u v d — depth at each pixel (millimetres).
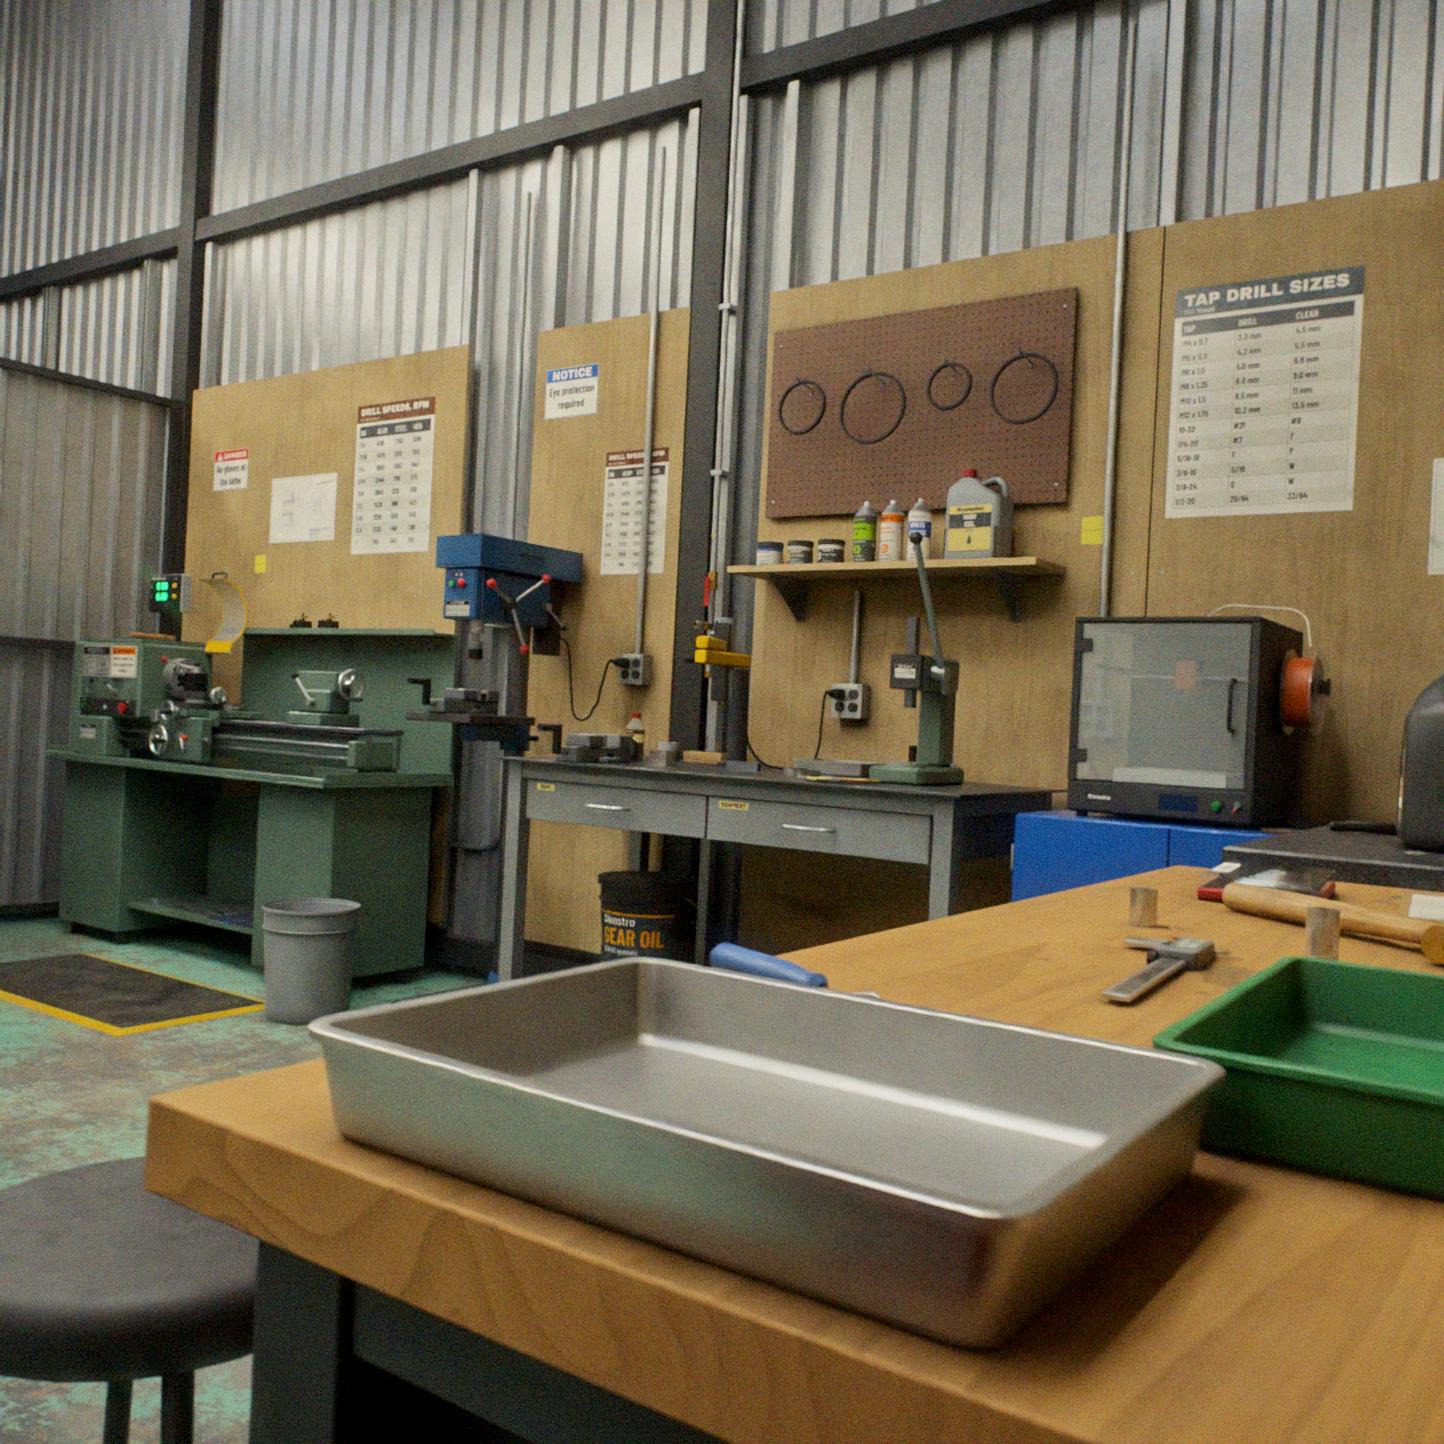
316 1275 485
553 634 4646
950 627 3889
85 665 5563
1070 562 3686
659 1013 603
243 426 5881
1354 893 1397
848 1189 333
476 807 5106
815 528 4164
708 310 4433
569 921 4705
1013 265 3807
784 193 4286
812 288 4195
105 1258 995
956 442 3870
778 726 4223
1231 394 3449
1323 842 1841
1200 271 3504
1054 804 3693
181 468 6155
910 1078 530
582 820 3778
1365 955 983
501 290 5105
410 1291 413
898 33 4061
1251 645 2896
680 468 4477
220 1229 1058
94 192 6802
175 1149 487
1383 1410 308
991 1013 717
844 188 4264
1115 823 2967
